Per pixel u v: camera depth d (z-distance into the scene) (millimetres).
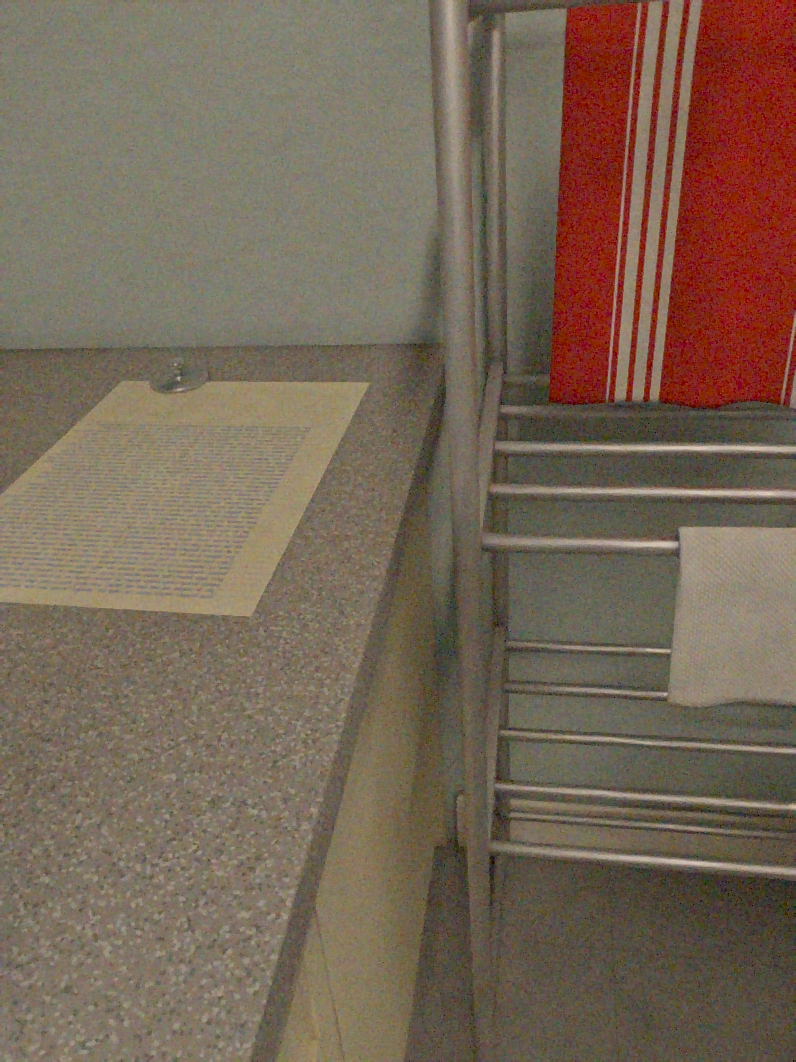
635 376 795
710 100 663
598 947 1385
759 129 669
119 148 1015
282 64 942
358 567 695
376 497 783
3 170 1050
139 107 988
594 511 1174
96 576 711
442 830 1537
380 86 939
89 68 974
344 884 753
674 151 694
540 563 1232
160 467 861
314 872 491
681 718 1343
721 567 686
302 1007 628
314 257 1049
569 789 982
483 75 867
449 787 1504
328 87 947
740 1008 1291
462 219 552
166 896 459
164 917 449
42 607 681
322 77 943
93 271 1101
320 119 965
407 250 1027
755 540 681
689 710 1332
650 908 1434
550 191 969
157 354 1121
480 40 902
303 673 596
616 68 665
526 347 1068
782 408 878
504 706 1299
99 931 445
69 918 452
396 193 995
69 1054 395
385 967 963
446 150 531
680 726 1352
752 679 741
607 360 788
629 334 776
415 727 1146
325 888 687
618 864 907
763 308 748
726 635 715
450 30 497
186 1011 407
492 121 881
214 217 1041
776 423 1071
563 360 793
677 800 961
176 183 1027
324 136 974
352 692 578
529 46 898
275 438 896
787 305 741
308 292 1073
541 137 941
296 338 1107
